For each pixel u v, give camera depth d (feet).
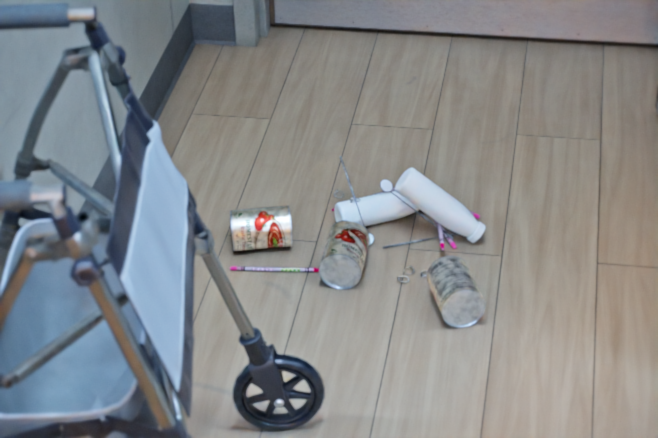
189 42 11.893
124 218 5.920
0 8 6.580
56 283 7.353
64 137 9.070
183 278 6.487
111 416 6.077
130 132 6.394
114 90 10.013
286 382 8.087
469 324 8.940
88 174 9.589
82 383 7.096
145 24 10.634
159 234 6.332
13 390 6.701
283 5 12.032
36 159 7.120
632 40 11.712
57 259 5.546
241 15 11.776
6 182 5.424
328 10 11.993
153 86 10.941
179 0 11.515
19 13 6.569
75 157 9.305
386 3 11.875
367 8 11.927
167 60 11.274
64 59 6.720
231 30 11.899
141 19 10.525
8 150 8.161
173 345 6.050
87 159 9.546
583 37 11.765
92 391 7.056
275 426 8.207
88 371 7.177
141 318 5.779
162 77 11.169
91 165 9.637
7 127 8.122
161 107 11.138
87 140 9.518
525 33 11.827
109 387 7.082
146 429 6.001
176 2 11.431
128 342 5.743
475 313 8.911
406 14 11.901
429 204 9.482
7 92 8.084
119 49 6.841
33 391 6.907
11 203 5.399
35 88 8.509
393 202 9.776
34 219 7.351
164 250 6.328
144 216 6.178
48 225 7.216
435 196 9.478
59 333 7.340
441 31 11.935
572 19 11.694
